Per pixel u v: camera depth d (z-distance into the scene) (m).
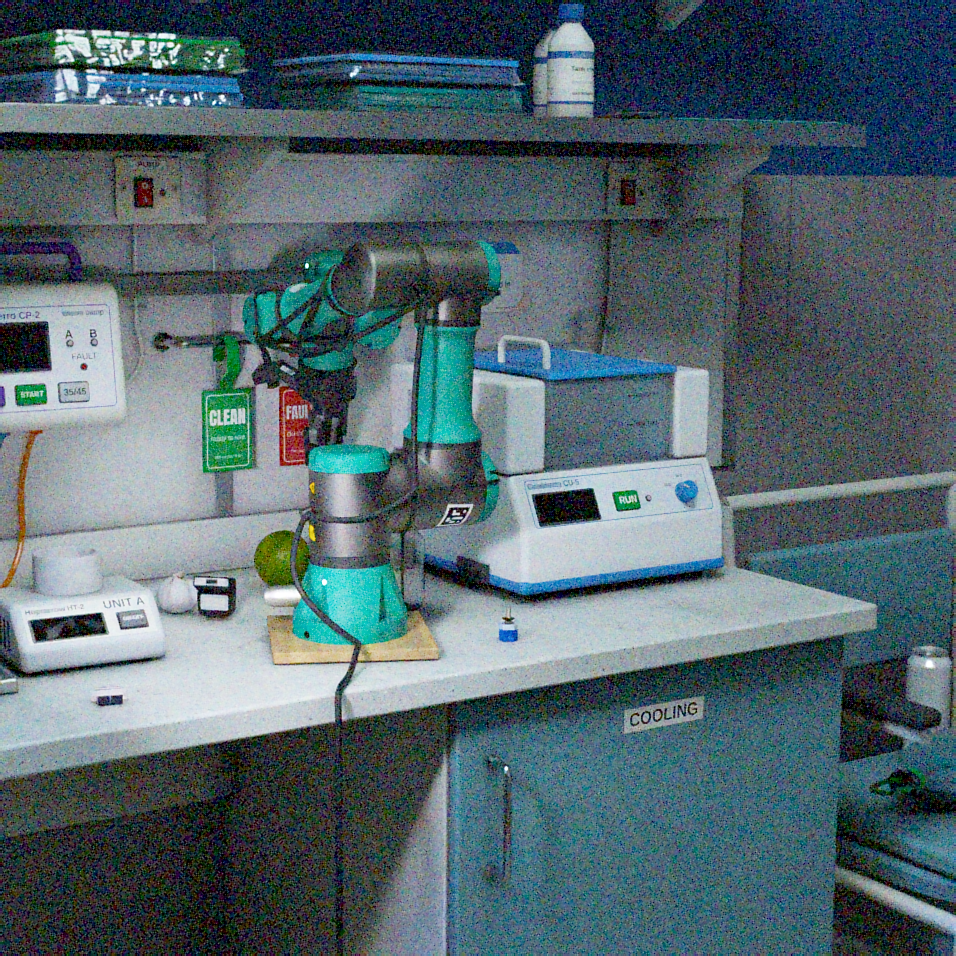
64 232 2.345
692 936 2.292
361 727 2.231
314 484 2.077
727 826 2.299
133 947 2.542
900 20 3.070
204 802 2.570
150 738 1.824
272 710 1.894
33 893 2.451
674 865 2.260
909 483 2.930
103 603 2.034
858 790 2.712
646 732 2.207
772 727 2.317
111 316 2.256
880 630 2.899
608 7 2.753
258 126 2.145
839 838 2.625
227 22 2.431
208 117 2.110
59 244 2.251
